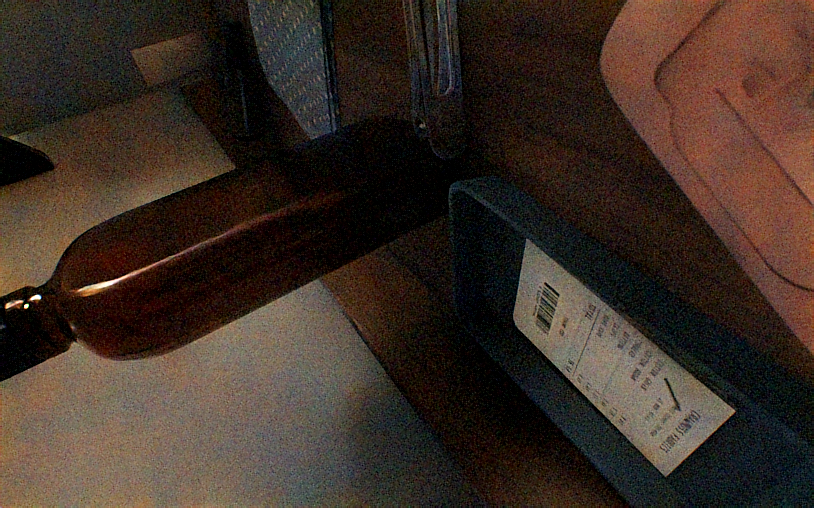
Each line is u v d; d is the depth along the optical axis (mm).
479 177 196
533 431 243
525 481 224
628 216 147
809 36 67
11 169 603
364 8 234
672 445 165
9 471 286
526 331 221
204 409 301
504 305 239
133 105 793
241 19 460
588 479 221
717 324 134
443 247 283
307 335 337
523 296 208
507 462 233
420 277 344
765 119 77
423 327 307
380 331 310
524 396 259
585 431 206
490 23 162
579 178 158
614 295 141
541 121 161
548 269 182
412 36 175
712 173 90
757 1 71
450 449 242
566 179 164
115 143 673
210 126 630
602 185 151
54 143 707
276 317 356
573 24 133
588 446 203
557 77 147
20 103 745
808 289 83
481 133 195
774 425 111
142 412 306
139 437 292
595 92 137
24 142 729
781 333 120
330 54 298
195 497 257
